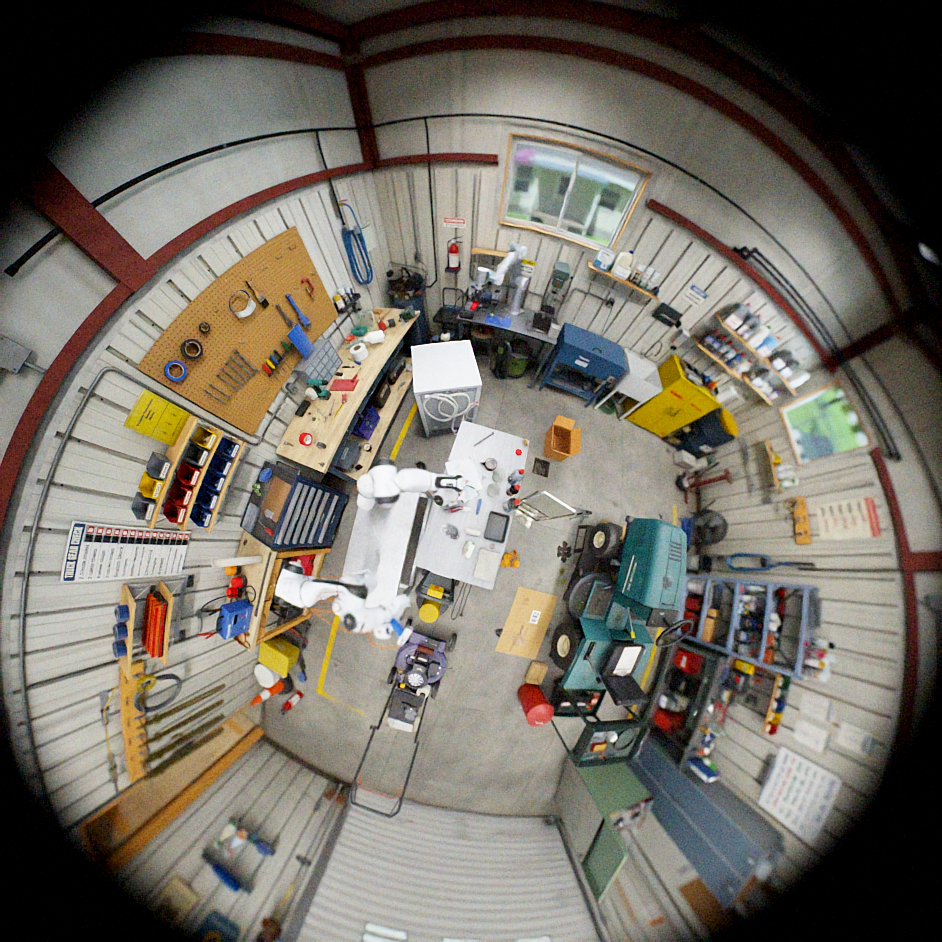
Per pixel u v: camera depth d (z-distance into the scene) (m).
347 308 1.523
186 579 0.750
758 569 1.013
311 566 1.878
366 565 1.307
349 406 1.550
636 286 1.180
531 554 2.090
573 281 1.512
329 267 1.166
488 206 1.075
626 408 2.570
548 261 1.418
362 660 1.734
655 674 1.558
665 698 1.232
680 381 1.572
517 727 1.491
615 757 0.772
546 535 2.145
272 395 1.230
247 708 1.339
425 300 2.301
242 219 0.432
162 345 0.418
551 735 1.426
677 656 1.429
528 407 2.592
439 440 2.445
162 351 0.429
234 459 0.957
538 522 2.185
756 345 0.830
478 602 1.953
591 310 1.723
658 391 1.781
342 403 1.561
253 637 1.012
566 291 1.657
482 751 1.390
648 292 1.173
